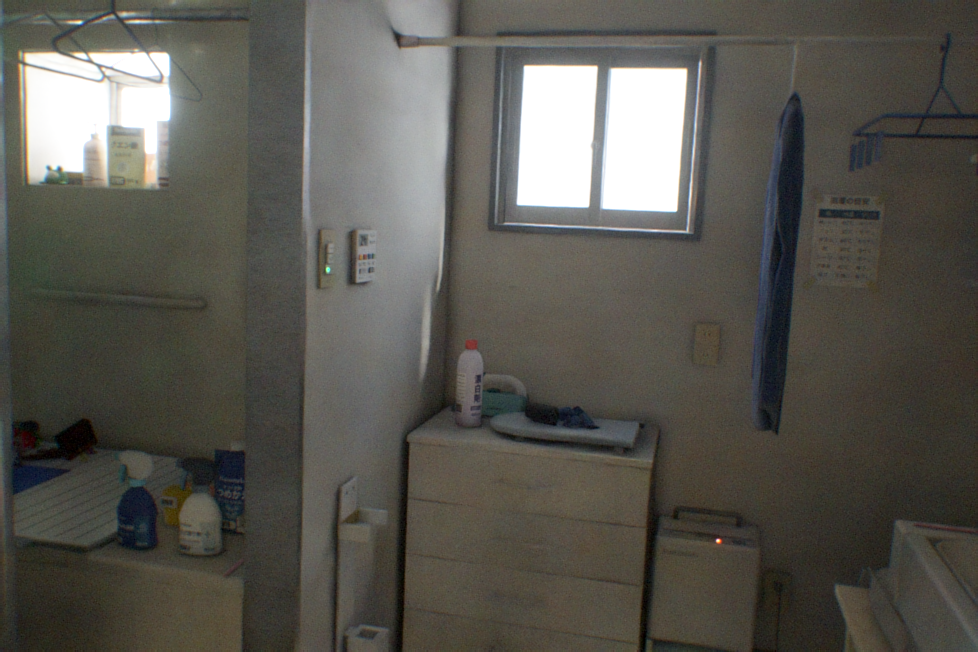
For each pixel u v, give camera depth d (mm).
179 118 2512
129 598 1893
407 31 2208
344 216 1906
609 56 2601
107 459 2575
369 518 2080
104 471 2460
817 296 2500
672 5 2501
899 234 2430
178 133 2518
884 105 2401
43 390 2731
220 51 2458
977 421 2439
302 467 1770
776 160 2136
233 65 2453
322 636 1962
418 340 2488
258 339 1738
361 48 1928
